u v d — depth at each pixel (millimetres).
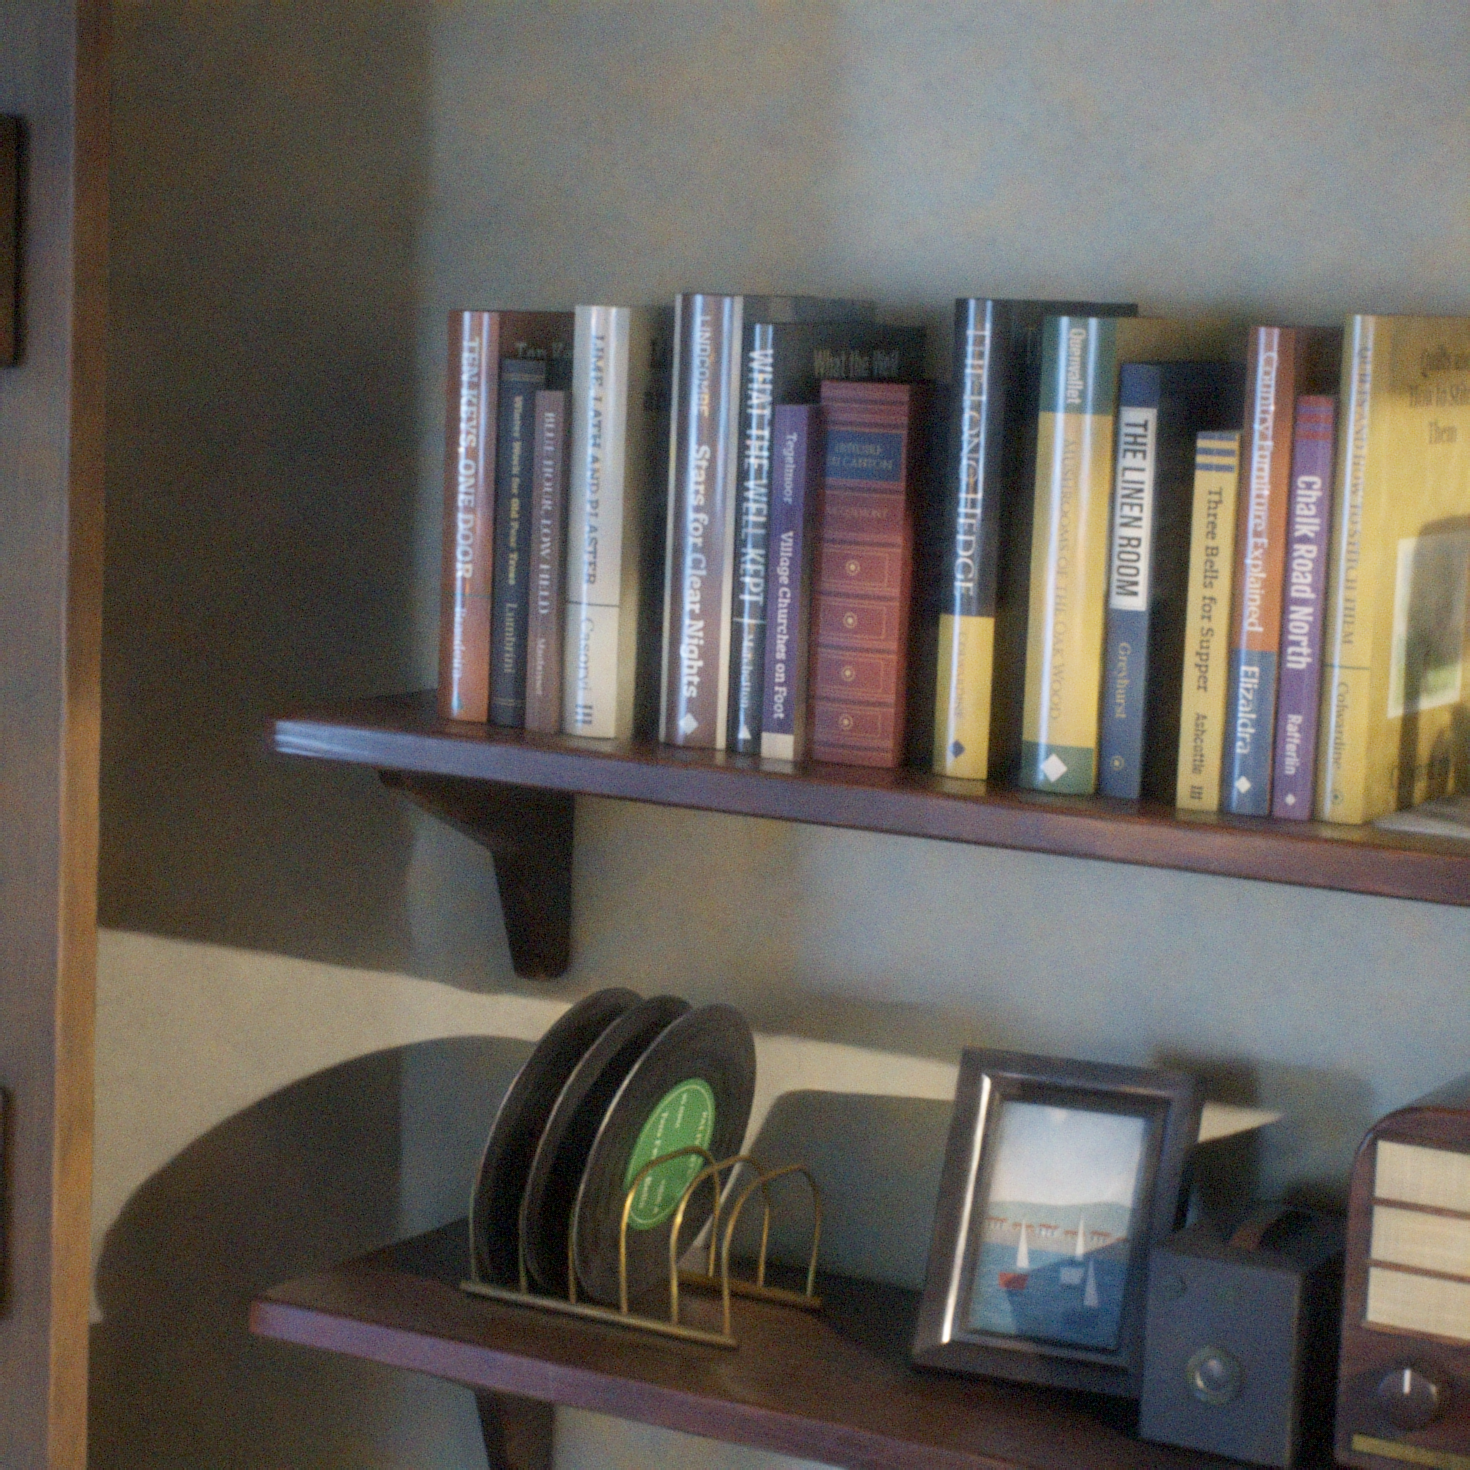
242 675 2253
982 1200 1901
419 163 2153
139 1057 2321
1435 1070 1887
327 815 2229
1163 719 1765
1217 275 1908
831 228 2019
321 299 2197
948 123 1978
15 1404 1964
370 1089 2232
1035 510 1756
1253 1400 1760
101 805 2318
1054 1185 1896
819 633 1833
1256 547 1696
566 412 1885
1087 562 1742
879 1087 2053
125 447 2282
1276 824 1686
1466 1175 1694
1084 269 1945
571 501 1890
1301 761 1701
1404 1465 1726
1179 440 1749
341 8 2171
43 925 1919
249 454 2235
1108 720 1749
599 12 2082
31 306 1892
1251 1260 1761
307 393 2208
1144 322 1754
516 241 2124
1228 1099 1947
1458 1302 1702
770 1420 1824
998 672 1795
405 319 2168
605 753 1842
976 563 1781
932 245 1989
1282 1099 1931
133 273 2267
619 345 1866
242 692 2254
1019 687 1817
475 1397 2138
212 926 2282
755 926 2084
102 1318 2356
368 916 2221
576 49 2091
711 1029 1977
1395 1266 1713
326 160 2186
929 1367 1881
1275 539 1693
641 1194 1970
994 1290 1892
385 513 2188
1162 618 1752
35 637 1908
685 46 2055
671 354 1904
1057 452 1743
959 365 1777
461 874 2183
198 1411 2322
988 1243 1899
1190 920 1948
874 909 2044
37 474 1897
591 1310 1960
